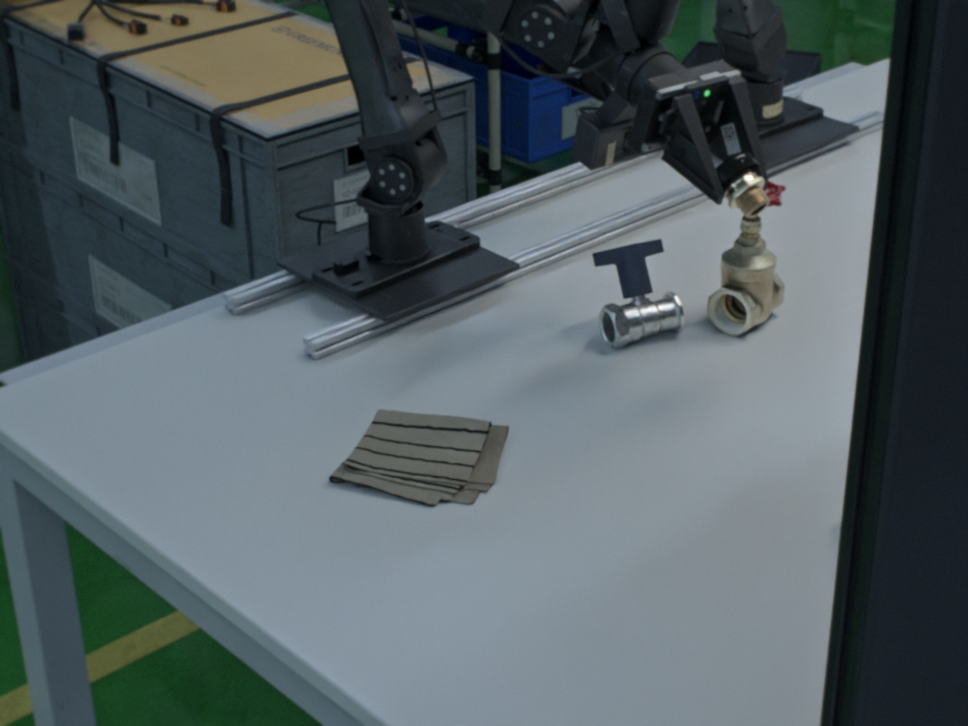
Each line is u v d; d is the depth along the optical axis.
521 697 1.227
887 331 0.742
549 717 1.207
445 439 1.528
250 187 2.581
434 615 1.314
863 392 0.764
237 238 2.663
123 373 1.666
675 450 1.527
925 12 0.673
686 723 1.200
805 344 1.704
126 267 3.009
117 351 1.707
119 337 1.740
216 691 2.647
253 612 1.320
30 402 1.617
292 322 1.760
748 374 1.650
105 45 2.877
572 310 1.777
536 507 1.447
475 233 1.954
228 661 2.713
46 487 1.561
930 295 0.733
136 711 2.607
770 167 2.101
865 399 0.765
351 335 1.710
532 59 4.592
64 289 3.248
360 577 1.360
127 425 1.577
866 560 0.797
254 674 2.683
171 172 2.762
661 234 1.946
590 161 1.638
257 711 2.604
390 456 1.504
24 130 3.158
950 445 0.796
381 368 1.669
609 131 1.626
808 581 1.349
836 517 1.429
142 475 1.499
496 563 1.375
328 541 1.405
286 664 1.289
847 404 1.597
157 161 2.788
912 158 0.701
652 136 1.545
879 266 0.733
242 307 1.776
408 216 1.771
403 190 1.734
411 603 1.328
